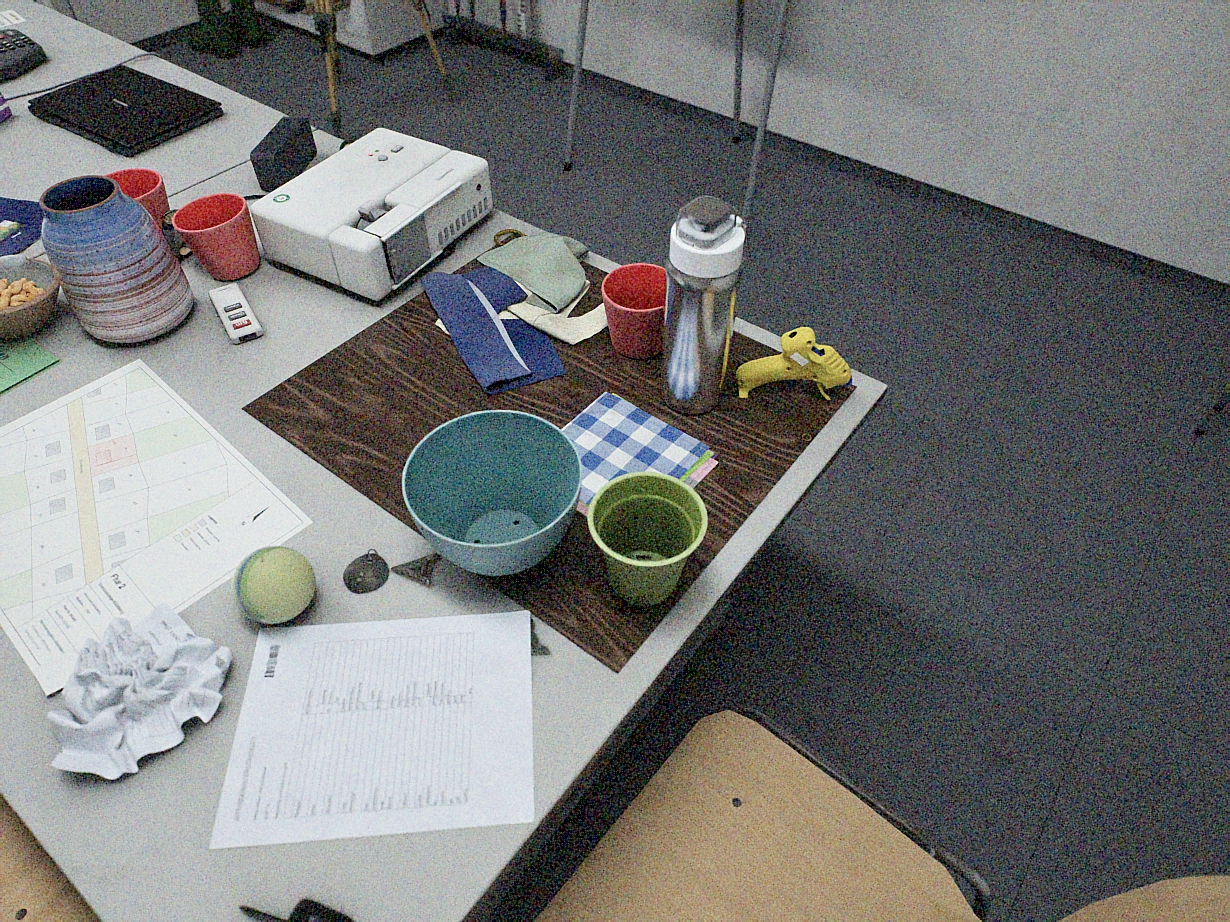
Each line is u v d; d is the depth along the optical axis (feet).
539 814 2.370
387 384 3.594
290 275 4.143
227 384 3.591
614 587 2.831
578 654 2.719
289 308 3.960
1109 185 8.106
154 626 2.752
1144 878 4.521
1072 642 5.512
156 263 3.594
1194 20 6.964
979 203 8.977
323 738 2.515
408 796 2.399
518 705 2.594
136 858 2.280
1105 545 6.064
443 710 2.580
